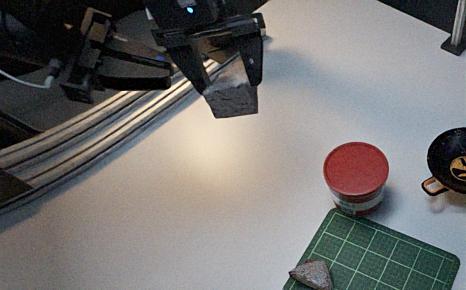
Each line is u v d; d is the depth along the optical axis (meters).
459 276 0.742
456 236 0.783
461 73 1.007
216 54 0.997
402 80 0.998
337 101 0.965
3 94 1.672
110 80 0.531
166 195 0.837
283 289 0.730
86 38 0.531
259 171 0.865
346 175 0.731
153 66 0.556
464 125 0.923
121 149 0.897
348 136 0.911
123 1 1.961
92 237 0.791
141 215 0.814
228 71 0.574
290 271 0.704
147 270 0.755
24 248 0.782
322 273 0.702
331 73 1.012
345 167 0.741
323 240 0.778
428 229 0.791
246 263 0.759
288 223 0.801
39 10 0.465
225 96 0.572
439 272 0.743
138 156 0.887
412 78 1.001
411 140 0.903
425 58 1.036
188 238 0.787
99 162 0.879
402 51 1.050
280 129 0.923
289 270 0.751
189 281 0.743
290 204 0.823
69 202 0.830
